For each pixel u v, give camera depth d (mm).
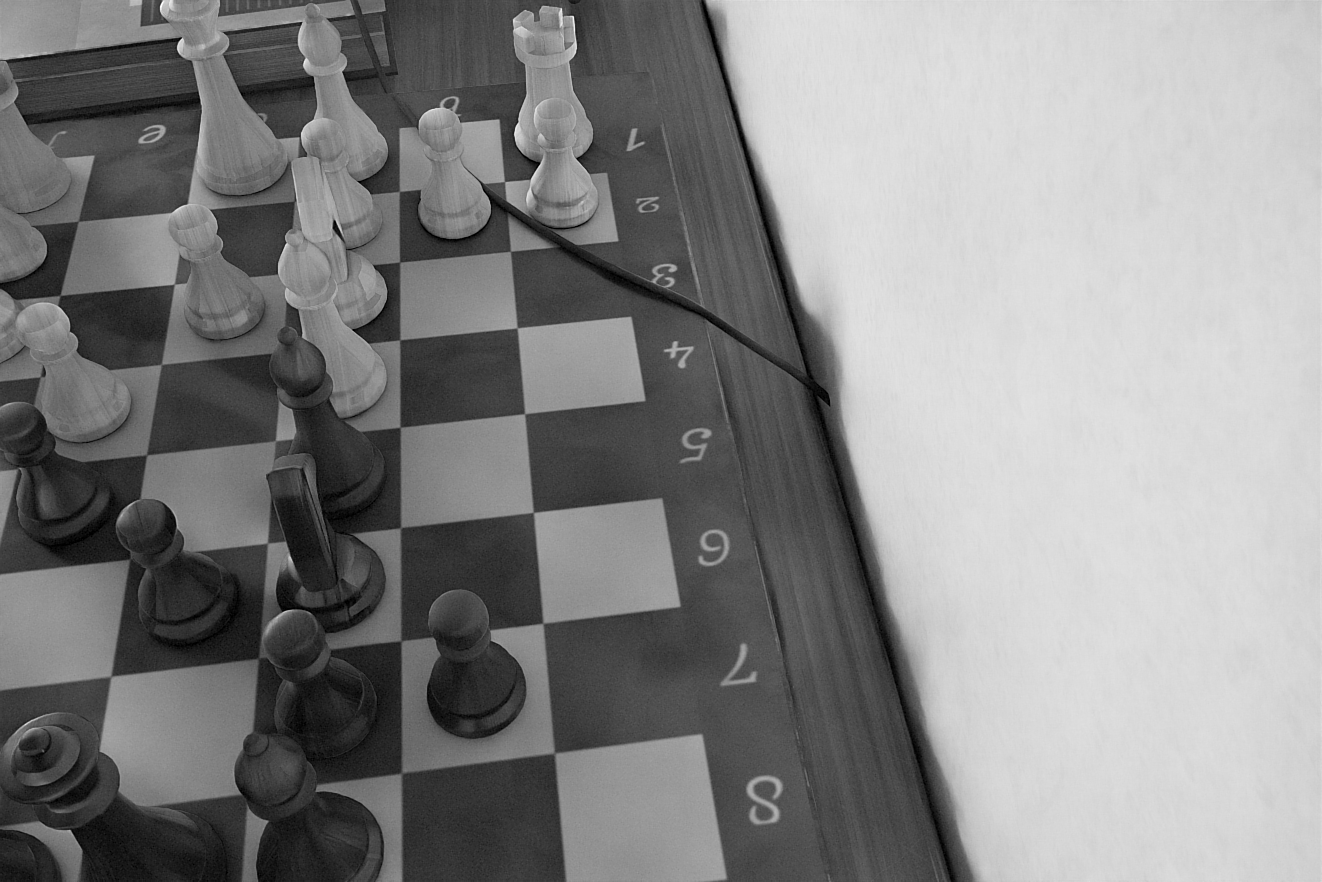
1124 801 218
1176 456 186
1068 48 207
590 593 353
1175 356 183
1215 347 171
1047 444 235
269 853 286
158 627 338
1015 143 234
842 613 374
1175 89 174
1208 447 176
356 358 386
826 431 431
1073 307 216
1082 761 235
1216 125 165
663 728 326
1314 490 152
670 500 373
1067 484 228
